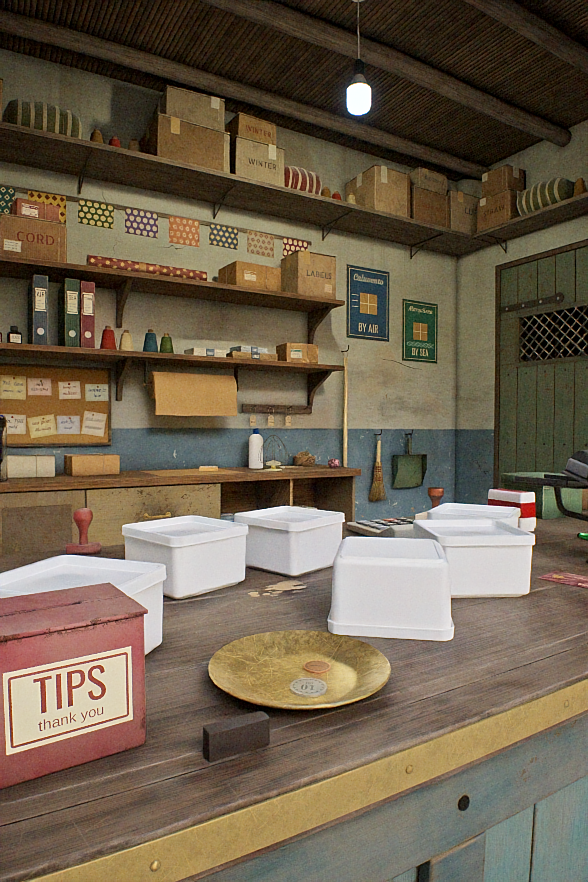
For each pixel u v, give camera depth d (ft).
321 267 8.842
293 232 9.423
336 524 2.543
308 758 1.055
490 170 10.514
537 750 1.463
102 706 1.039
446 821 1.299
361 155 10.079
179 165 7.419
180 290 8.051
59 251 6.894
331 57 7.413
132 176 7.709
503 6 6.119
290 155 9.347
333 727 1.170
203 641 1.648
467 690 1.334
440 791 1.284
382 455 10.520
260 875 1.048
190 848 0.878
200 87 7.716
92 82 7.718
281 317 9.359
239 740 1.067
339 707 1.256
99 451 7.959
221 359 7.953
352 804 1.040
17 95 7.245
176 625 1.780
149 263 7.522
